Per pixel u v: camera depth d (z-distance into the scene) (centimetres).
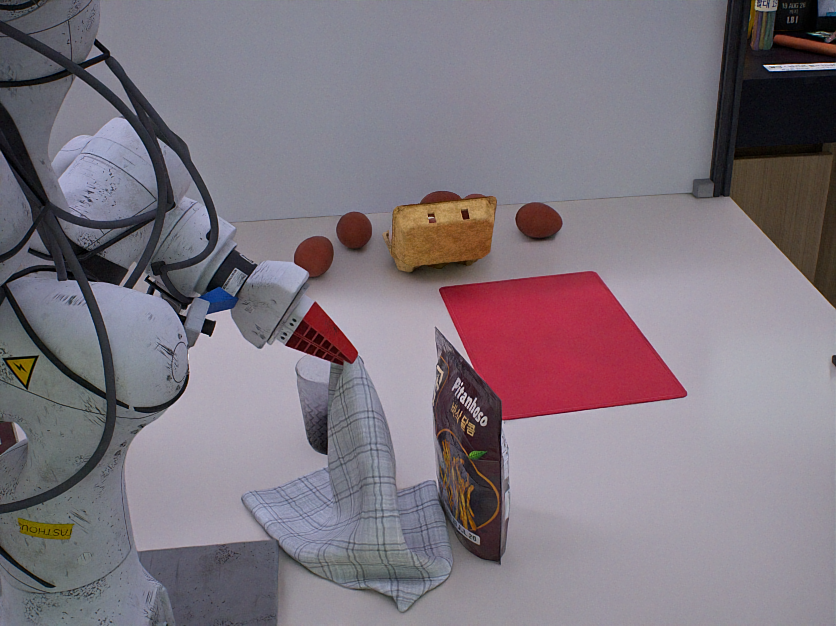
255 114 184.7
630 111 191.3
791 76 216.8
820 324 155.4
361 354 151.4
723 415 135.8
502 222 190.1
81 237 93.5
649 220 189.2
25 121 82.2
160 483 126.6
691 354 149.0
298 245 171.8
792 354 148.3
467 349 151.4
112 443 82.1
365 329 157.6
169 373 79.8
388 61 182.8
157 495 124.6
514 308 161.6
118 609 90.7
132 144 97.5
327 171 190.7
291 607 108.1
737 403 138.1
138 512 121.9
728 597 107.7
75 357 77.1
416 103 186.7
